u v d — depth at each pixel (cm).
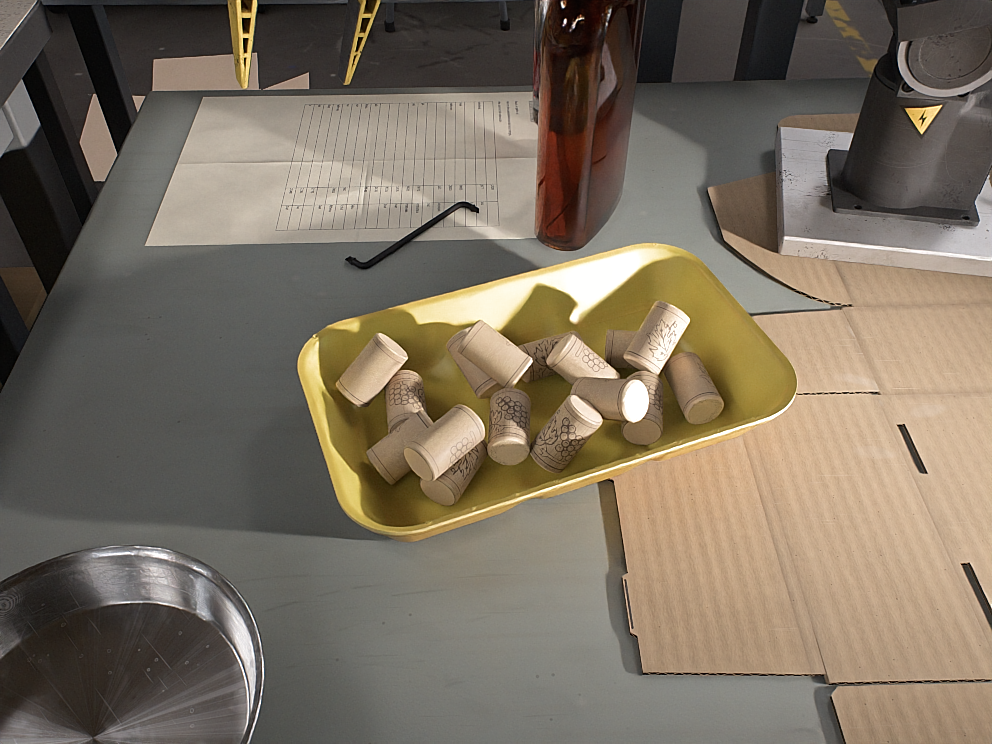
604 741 39.9
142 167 71.9
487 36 261.1
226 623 41.6
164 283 61.9
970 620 43.8
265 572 45.9
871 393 54.5
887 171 62.4
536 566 46.1
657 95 79.9
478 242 65.1
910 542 46.8
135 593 43.2
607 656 42.7
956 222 63.1
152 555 42.0
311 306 60.2
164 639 42.0
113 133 149.1
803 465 50.3
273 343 57.7
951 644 42.9
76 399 54.3
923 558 46.1
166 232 65.9
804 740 40.0
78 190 156.4
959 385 54.7
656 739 40.0
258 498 49.2
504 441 47.9
